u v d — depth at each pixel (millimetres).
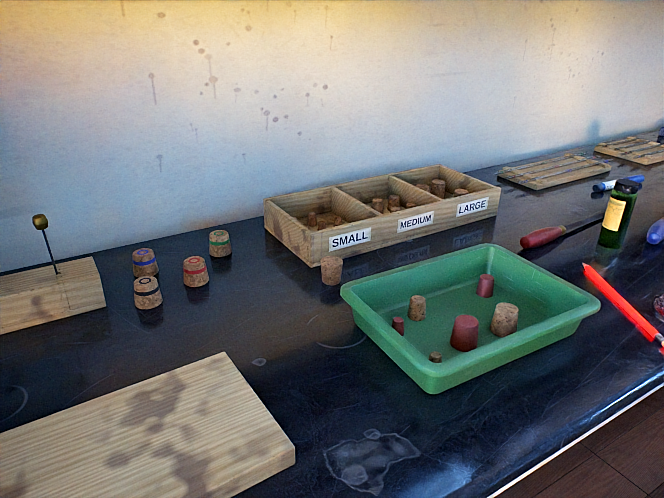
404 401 468
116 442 397
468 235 788
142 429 409
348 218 804
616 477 1350
